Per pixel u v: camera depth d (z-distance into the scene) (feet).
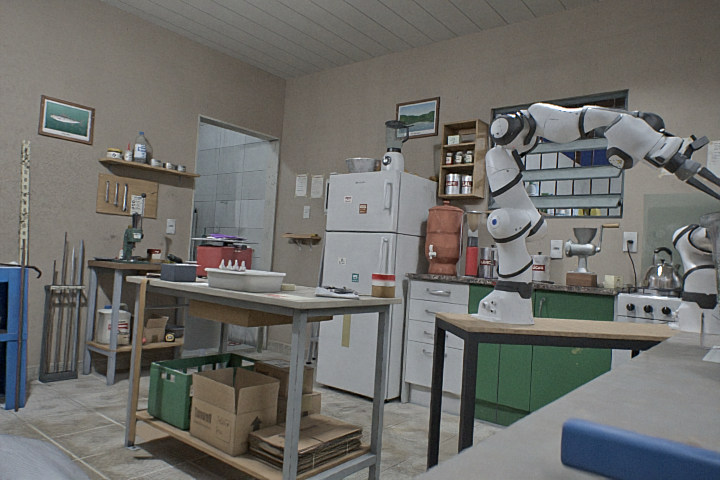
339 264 11.832
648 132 4.559
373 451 6.886
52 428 8.401
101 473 6.881
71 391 10.524
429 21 12.043
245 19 12.551
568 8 11.043
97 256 12.171
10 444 5.927
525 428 1.619
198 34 13.608
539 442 1.496
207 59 14.369
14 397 9.227
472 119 11.753
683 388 2.363
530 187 14.657
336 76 15.290
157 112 13.249
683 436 1.641
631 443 1.119
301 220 15.827
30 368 11.110
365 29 12.678
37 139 11.103
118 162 12.038
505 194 5.765
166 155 13.482
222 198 18.456
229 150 18.380
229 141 18.415
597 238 10.399
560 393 9.111
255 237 17.157
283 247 16.260
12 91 10.712
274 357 15.265
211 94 14.506
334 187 12.088
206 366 13.532
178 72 13.682
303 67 15.515
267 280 6.466
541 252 10.793
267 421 6.730
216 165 18.818
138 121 12.860
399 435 9.133
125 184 12.568
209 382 6.707
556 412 1.825
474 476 1.225
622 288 9.352
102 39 12.112
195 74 14.086
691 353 3.502
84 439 8.022
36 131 11.084
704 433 1.688
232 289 6.419
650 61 10.001
